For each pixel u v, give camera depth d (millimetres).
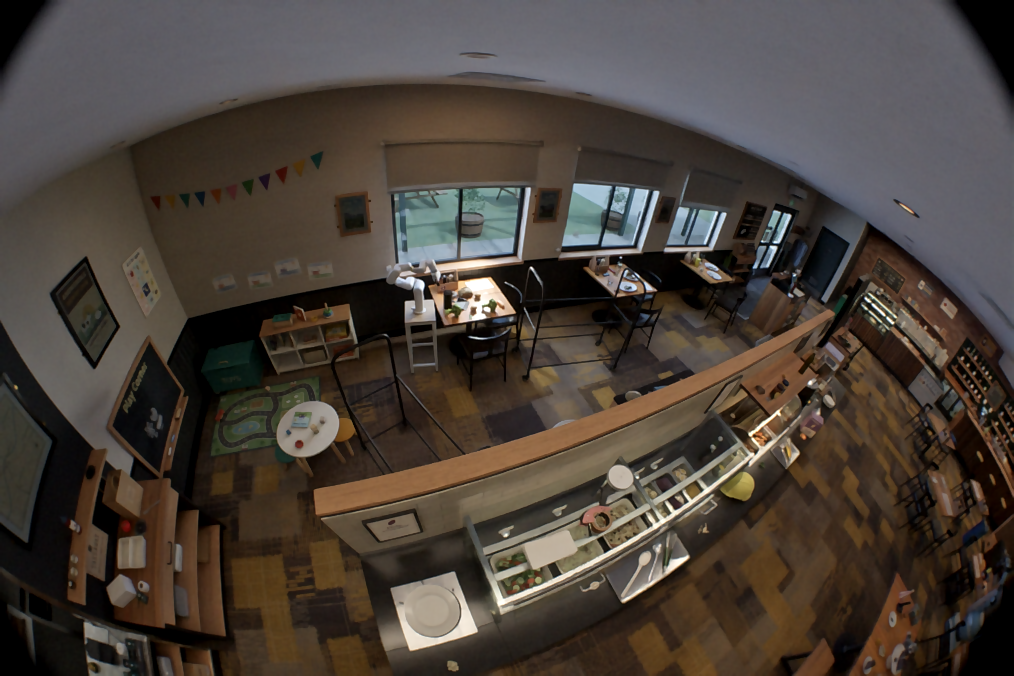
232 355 3084
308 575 1945
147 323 1985
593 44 487
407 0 291
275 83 1004
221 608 1411
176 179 1921
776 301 4890
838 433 3366
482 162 3170
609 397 3757
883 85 105
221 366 2935
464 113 2783
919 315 4626
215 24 188
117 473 1140
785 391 2082
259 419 2978
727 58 310
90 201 1061
